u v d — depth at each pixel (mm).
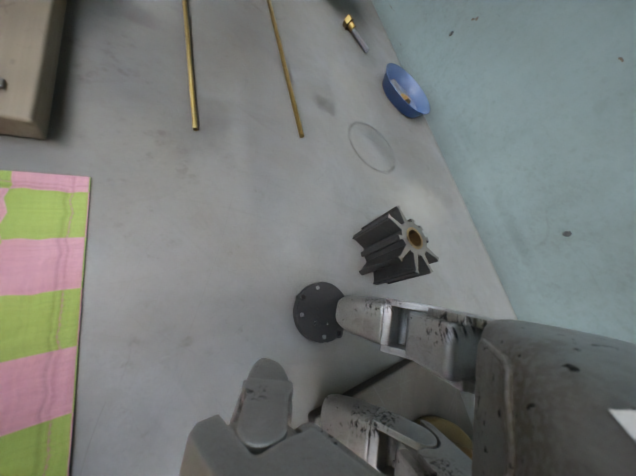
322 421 117
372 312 111
